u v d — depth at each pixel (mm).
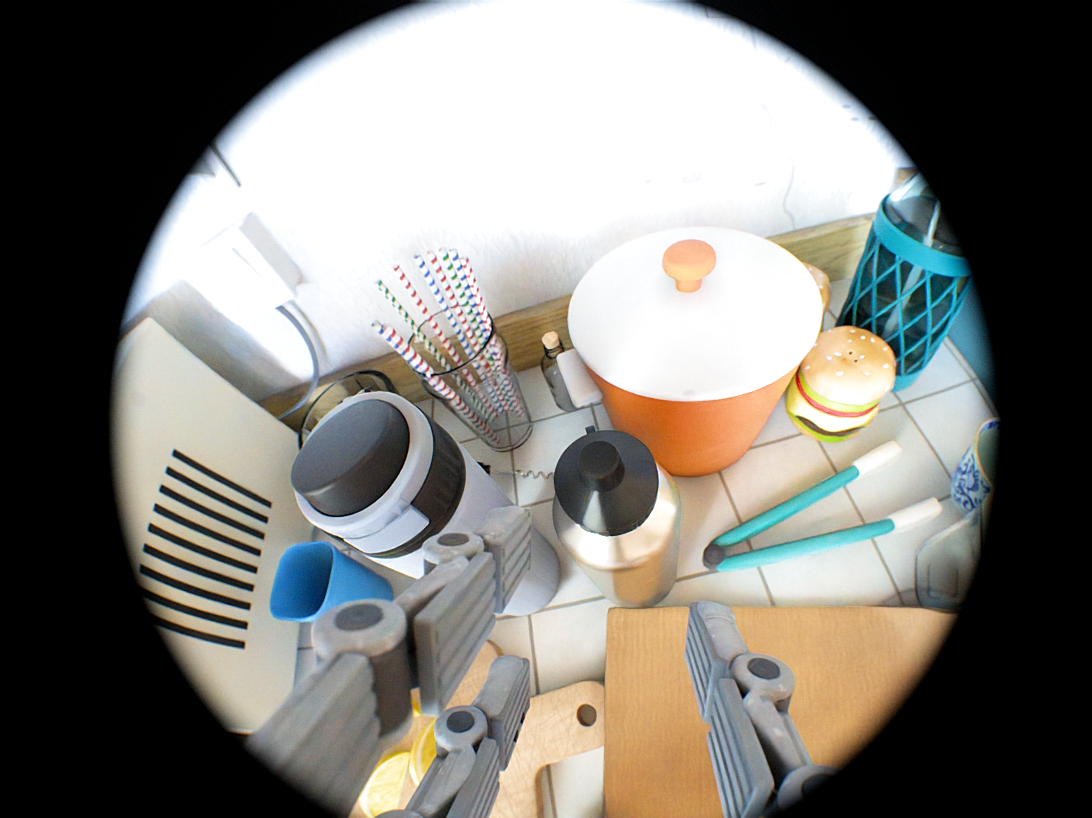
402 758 273
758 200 370
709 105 293
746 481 348
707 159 331
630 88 278
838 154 332
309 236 333
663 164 332
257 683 292
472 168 313
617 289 287
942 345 361
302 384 470
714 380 229
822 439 337
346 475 137
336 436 158
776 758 62
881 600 267
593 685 278
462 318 351
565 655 310
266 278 318
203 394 323
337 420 168
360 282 381
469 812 75
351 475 137
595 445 172
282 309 364
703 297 256
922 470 307
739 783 61
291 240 332
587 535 197
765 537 318
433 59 243
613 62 261
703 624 107
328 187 302
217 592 286
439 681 63
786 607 281
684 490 359
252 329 399
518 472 392
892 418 339
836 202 377
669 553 208
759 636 275
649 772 240
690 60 263
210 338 395
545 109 284
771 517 303
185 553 268
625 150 318
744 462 358
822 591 284
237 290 318
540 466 412
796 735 70
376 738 53
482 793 84
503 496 237
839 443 342
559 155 315
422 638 62
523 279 410
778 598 291
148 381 268
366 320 419
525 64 256
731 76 273
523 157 312
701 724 254
